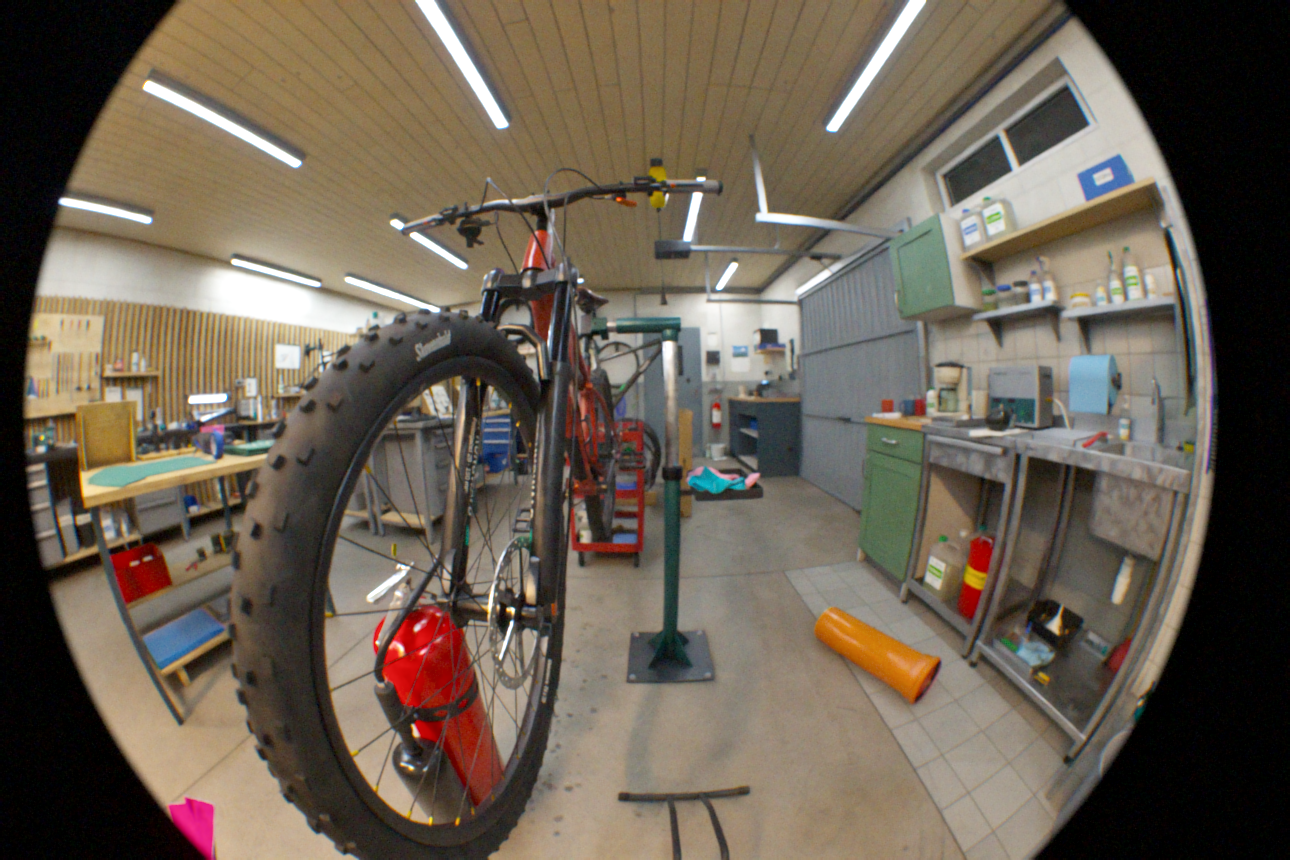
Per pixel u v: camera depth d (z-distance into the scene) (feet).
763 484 13.265
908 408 5.808
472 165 7.148
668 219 10.955
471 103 5.015
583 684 3.876
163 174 2.081
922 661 2.564
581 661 4.344
